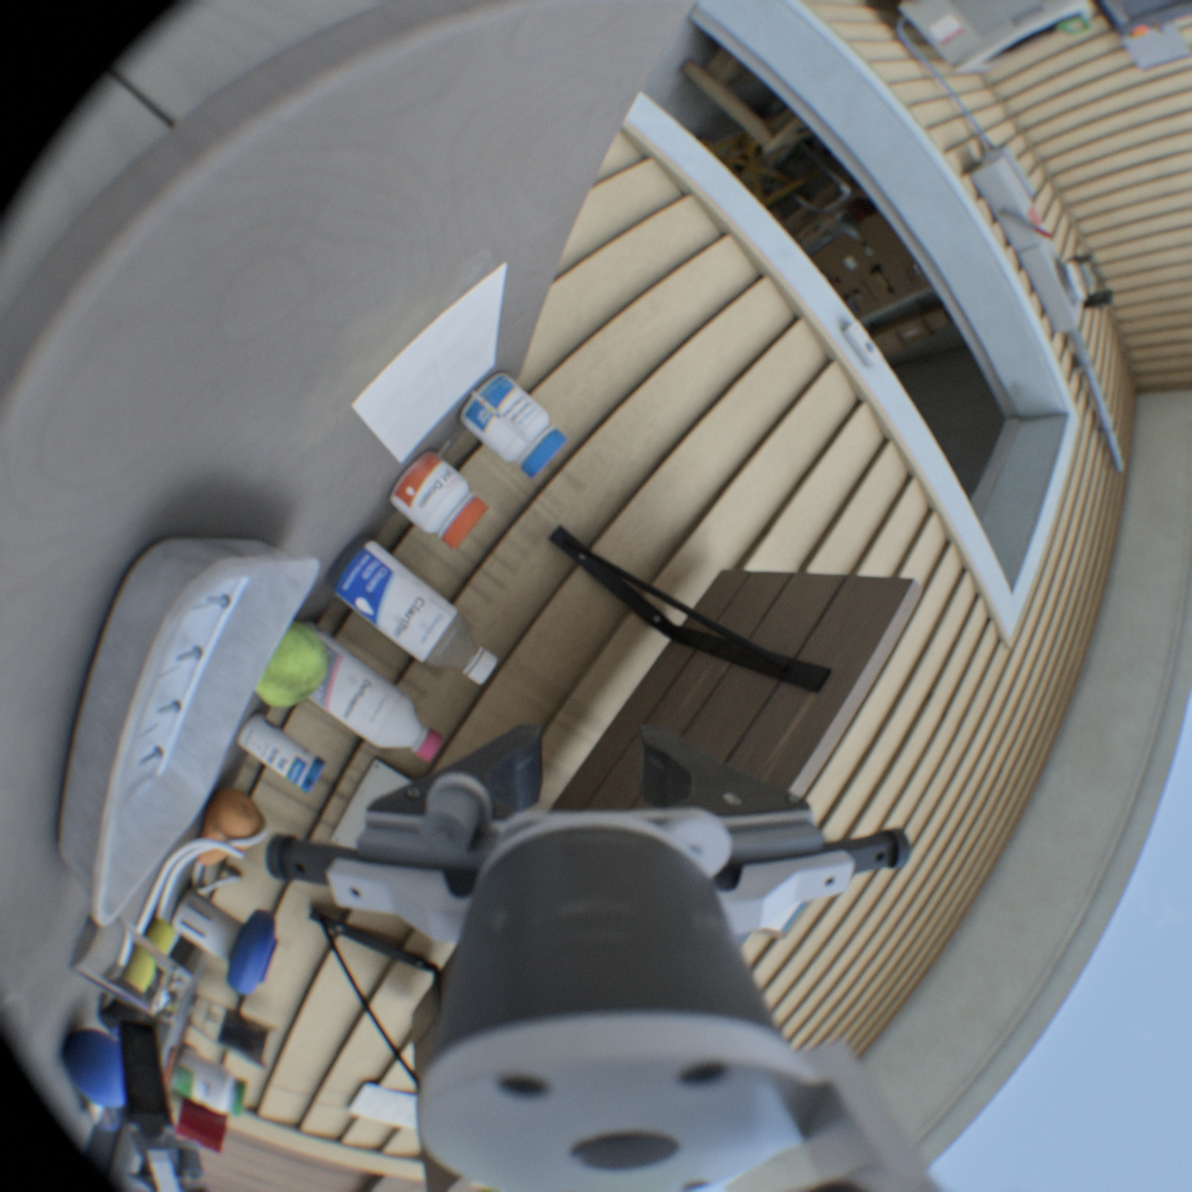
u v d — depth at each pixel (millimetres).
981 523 1422
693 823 93
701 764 155
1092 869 1192
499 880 69
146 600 83
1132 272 1543
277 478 164
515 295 272
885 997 1241
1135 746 1316
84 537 53
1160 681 1355
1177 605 1431
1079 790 1405
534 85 88
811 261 3678
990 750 1260
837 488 820
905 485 918
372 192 83
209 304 59
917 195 1032
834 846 119
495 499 544
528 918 56
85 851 61
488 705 563
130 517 72
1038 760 1501
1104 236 1489
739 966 59
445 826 86
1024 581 1213
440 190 110
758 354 711
